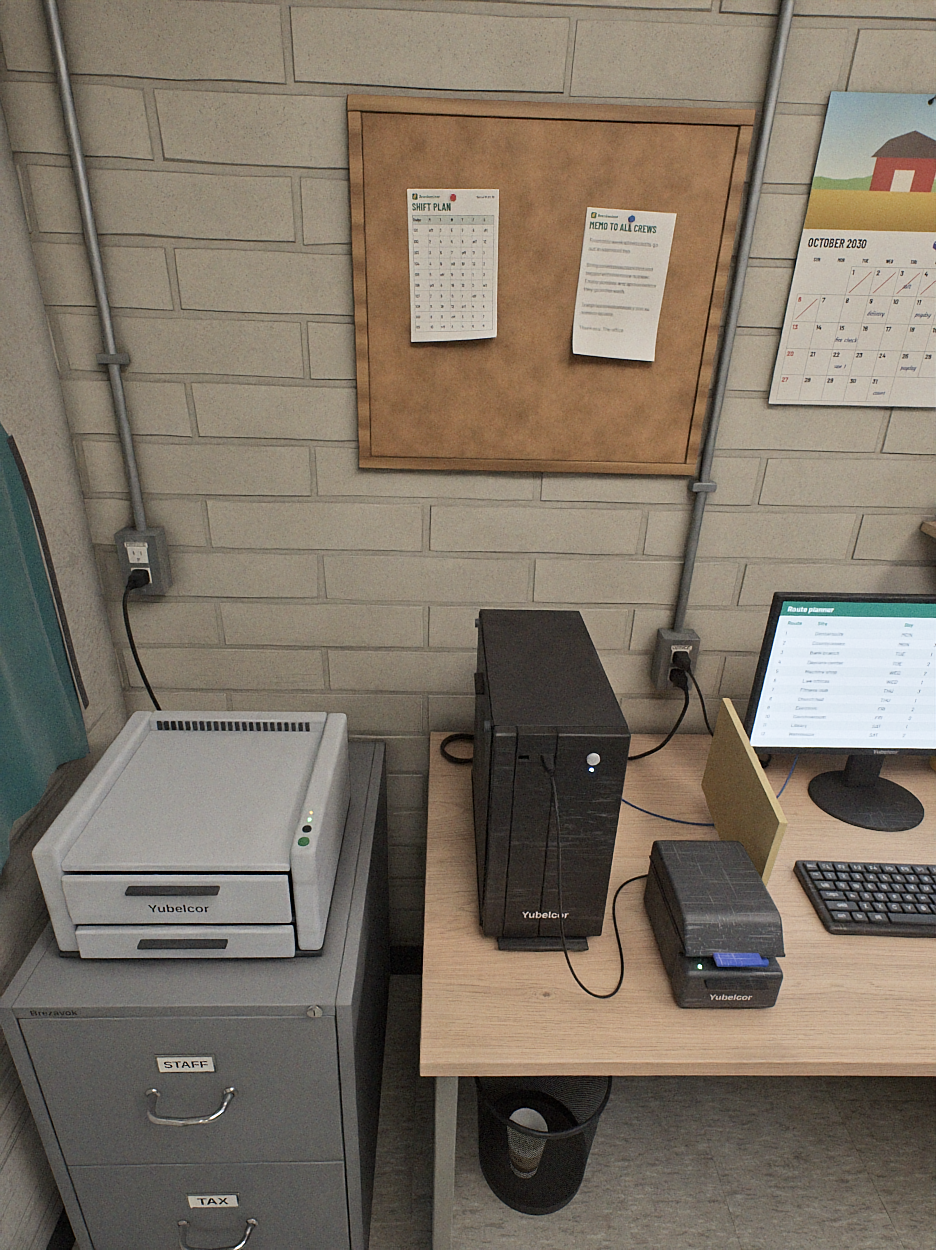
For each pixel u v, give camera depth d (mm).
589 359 1203
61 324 1176
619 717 917
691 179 1097
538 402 1230
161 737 1215
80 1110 1049
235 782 1111
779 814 998
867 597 1160
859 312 1188
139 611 1394
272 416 1243
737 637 1448
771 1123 1532
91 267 1122
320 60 1036
